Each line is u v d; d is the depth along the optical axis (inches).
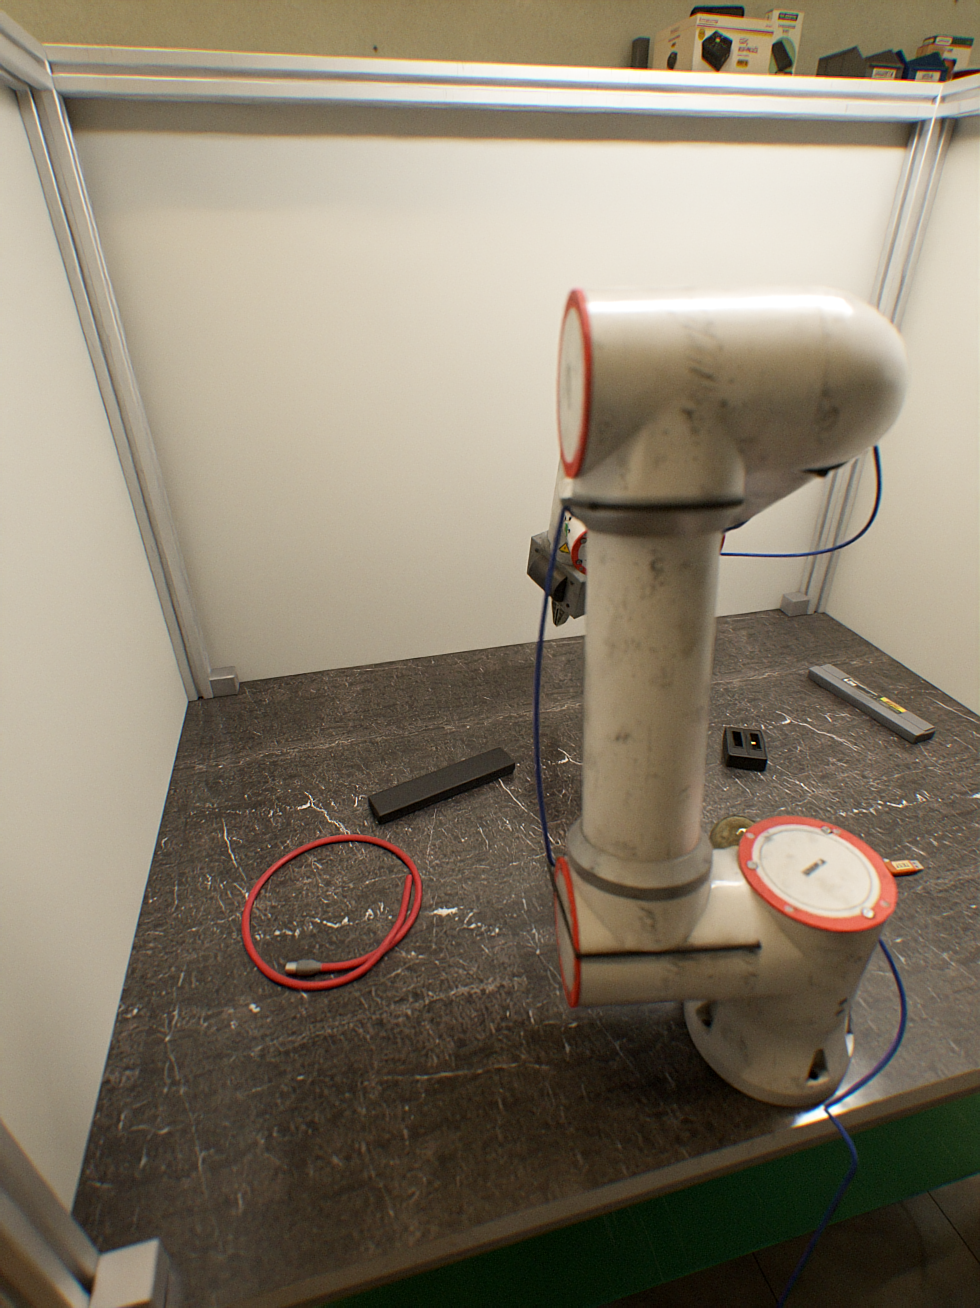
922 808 35.44
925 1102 25.67
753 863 21.71
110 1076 24.36
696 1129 22.66
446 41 57.38
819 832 22.85
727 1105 23.28
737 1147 22.39
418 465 42.41
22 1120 18.95
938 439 42.49
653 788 19.07
